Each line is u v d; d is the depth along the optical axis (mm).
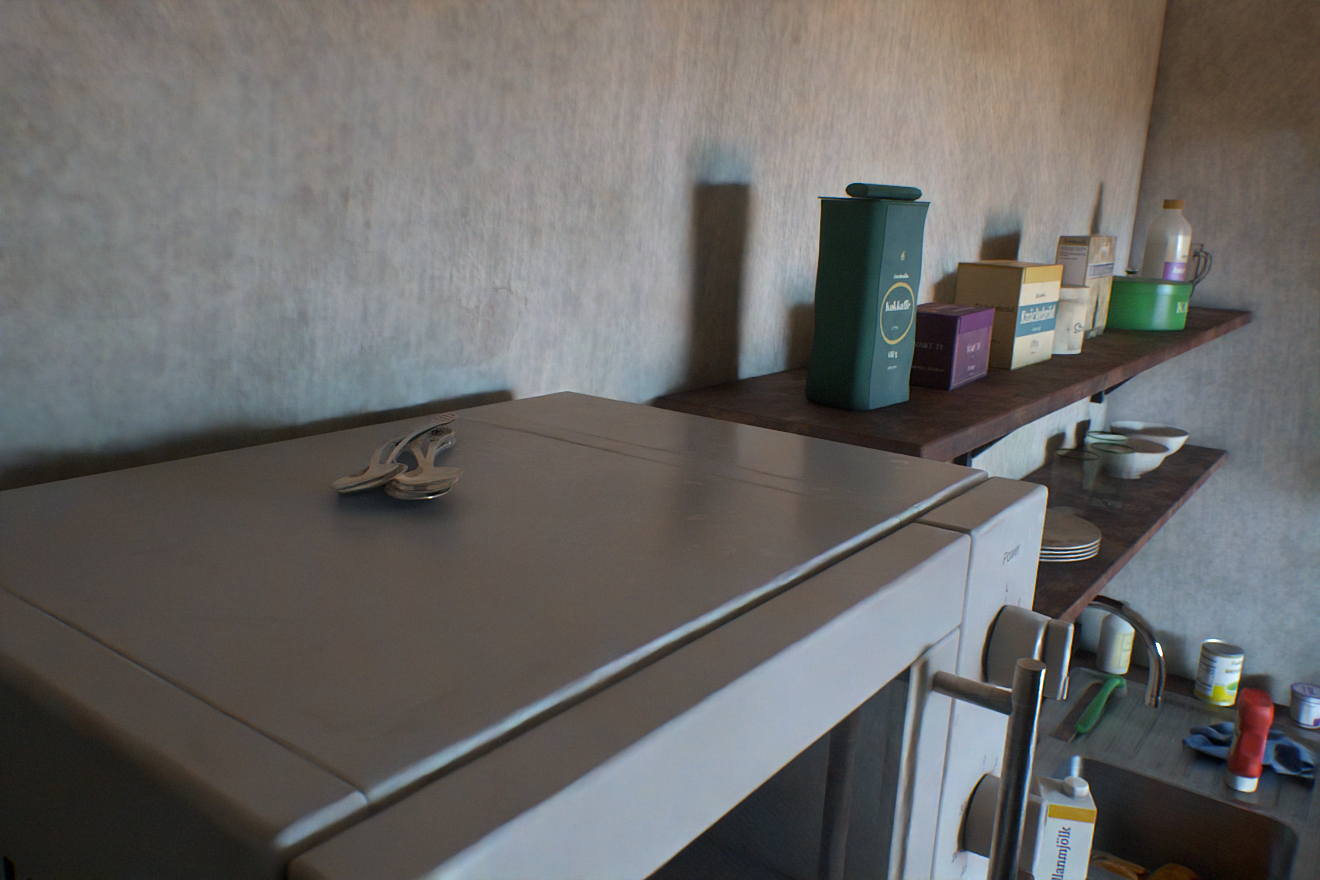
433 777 252
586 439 588
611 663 309
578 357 799
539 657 310
